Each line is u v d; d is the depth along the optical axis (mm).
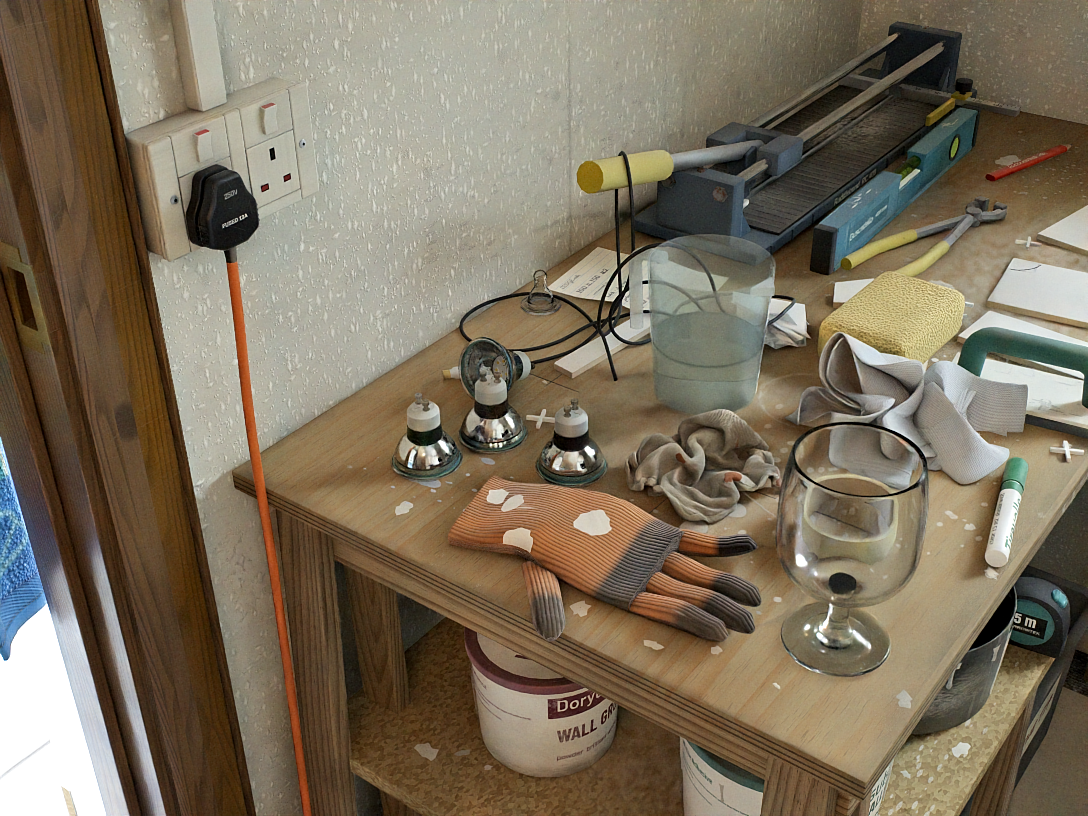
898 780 1200
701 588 938
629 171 1212
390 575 1081
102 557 1024
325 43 1042
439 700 1289
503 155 1271
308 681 1188
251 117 959
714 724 872
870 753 831
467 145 1223
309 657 1170
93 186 891
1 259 909
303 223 1084
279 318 1096
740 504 1041
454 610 1049
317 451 1112
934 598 949
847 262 1359
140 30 903
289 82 995
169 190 921
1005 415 1117
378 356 1215
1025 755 1785
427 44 1137
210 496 1097
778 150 1401
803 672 890
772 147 1408
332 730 1198
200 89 937
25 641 1613
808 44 1719
